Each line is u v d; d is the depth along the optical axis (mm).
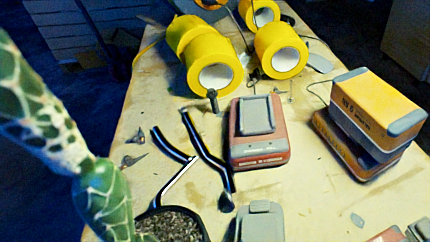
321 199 394
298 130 509
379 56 2495
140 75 646
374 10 3513
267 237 310
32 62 2254
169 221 269
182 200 387
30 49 2429
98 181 154
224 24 909
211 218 367
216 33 650
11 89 105
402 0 2011
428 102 1948
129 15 2102
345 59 2431
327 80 637
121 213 173
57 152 130
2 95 103
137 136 485
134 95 582
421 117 351
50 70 2164
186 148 465
